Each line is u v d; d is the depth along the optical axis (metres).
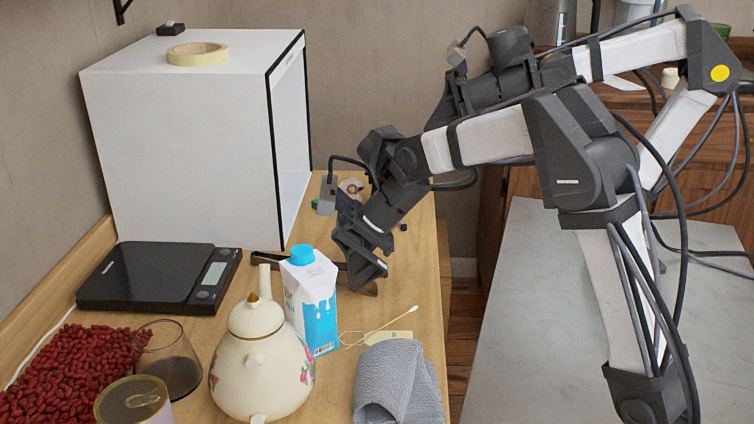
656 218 1.066
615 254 0.562
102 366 0.749
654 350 0.571
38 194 0.838
